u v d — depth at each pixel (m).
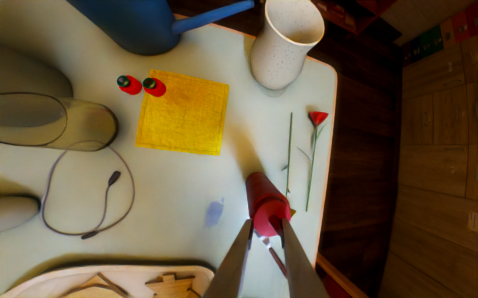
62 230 0.188
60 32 0.192
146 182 0.247
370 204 1.463
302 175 0.367
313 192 0.378
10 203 0.159
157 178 0.254
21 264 0.173
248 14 1.044
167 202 0.259
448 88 1.115
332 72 0.411
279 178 0.345
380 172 1.527
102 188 0.216
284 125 0.353
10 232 0.170
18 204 0.162
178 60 0.271
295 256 0.107
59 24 0.192
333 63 1.328
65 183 0.193
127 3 0.151
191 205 0.275
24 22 0.180
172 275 0.240
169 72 0.264
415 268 1.148
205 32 0.290
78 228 0.196
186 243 0.267
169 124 0.264
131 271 0.221
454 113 1.060
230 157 0.306
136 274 0.224
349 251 1.353
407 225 1.331
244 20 1.032
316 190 0.381
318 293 0.077
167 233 0.256
